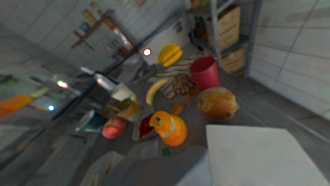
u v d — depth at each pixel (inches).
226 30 32.85
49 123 54.11
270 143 6.28
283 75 31.63
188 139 10.06
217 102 8.58
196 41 55.39
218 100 8.59
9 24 69.97
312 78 26.29
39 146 41.60
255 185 5.69
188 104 12.88
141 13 69.06
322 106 28.08
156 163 3.59
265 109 8.38
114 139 17.05
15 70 63.14
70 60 86.17
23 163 38.14
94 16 68.21
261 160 6.06
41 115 50.71
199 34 52.64
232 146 6.99
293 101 33.65
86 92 63.97
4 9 65.81
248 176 5.95
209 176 4.14
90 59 86.87
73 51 81.56
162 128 7.67
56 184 55.96
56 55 82.82
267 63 34.16
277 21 26.46
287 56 28.10
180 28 54.83
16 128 54.07
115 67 70.68
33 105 50.43
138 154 4.30
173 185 2.67
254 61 38.67
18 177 36.77
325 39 21.70
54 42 76.79
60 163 59.20
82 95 61.98
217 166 6.79
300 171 5.39
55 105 55.95
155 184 2.73
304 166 5.43
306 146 6.52
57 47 79.05
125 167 3.51
